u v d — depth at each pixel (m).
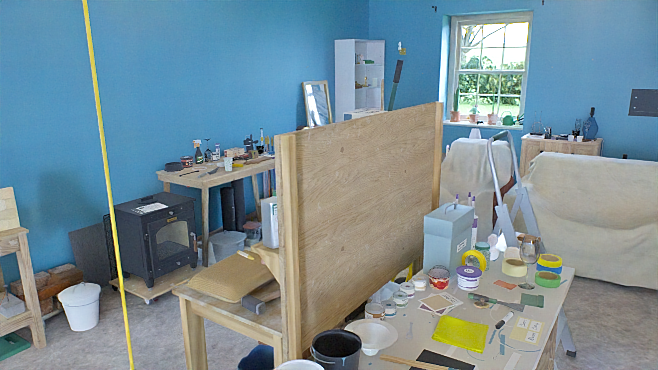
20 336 3.052
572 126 5.580
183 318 2.024
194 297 1.932
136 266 3.452
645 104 5.131
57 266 3.568
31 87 3.256
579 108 5.498
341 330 1.520
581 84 5.433
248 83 4.961
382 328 1.653
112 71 3.719
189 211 3.599
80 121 3.565
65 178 3.530
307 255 1.702
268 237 1.635
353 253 1.979
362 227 2.013
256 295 1.941
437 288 2.055
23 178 3.292
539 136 5.589
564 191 4.151
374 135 1.992
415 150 2.359
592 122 5.237
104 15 3.608
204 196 3.874
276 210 1.610
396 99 6.779
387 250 2.247
